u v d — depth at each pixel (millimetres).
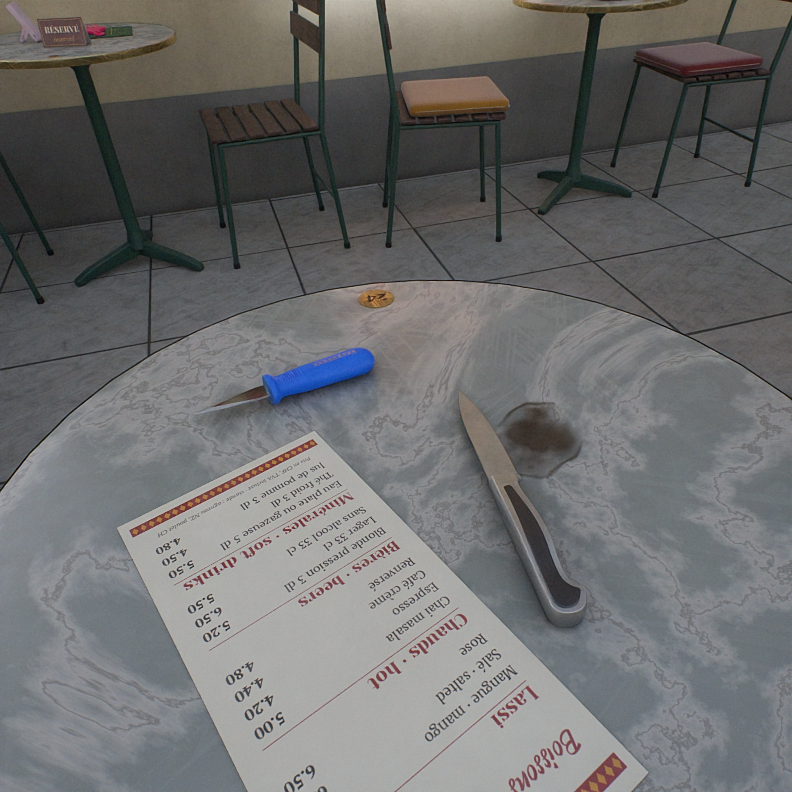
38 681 332
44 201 2557
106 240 2520
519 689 317
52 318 2059
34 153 2447
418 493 424
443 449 457
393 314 606
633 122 3098
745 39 3010
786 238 2302
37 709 321
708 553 378
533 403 492
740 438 454
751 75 2405
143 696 324
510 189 2787
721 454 442
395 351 557
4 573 387
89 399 520
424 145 2864
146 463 457
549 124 2978
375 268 2249
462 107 2100
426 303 620
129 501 429
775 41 3061
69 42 1800
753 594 356
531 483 428
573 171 2612
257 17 2391
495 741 299
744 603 352
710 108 3175
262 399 511
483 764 291
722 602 353
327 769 292
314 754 297
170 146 2566
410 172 2921
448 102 2100
